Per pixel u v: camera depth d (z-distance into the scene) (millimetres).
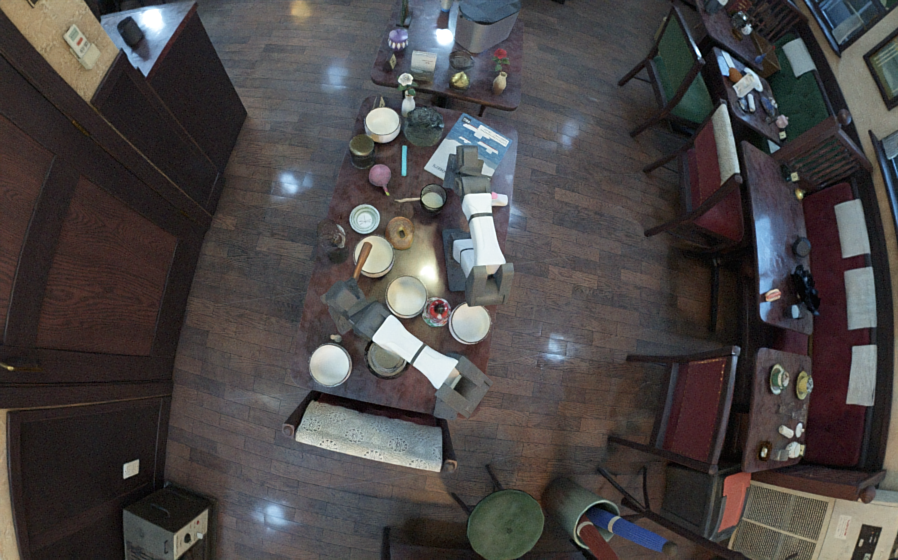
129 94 938
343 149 1939
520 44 1433
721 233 1702
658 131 2061
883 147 1051
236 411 1633
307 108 1970
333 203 1210
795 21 1556
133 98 966
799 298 1372
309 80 2010
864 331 1171
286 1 2138
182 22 1080
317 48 2064
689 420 1262
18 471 568
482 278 804
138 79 952
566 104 2152
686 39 1446
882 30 743
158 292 1437
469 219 873
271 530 1531
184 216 1533
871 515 666
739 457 1650
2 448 529
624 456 1769
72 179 793
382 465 1659
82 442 922
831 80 1393
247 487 1563
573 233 1977
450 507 1646
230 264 1764
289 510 1565
